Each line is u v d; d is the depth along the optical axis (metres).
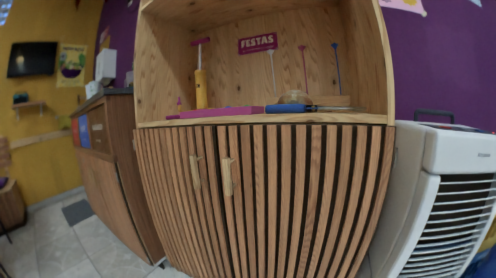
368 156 0.275
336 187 0.311
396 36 0.453
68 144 1.343
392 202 0.364
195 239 0.511
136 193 0.613
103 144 0.556
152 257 0.640
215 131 0.401
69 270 0.428
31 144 0.828
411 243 0.219
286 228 0.364
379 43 0.242
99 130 0.557
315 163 0.312
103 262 0.619
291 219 0.364
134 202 0.599
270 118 0.355
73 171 1.399
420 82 0.450
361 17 0.304
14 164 0.574
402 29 0.428
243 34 0.720
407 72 0.471
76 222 0.888
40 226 0.613
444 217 0.198
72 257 0.535
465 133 0.142
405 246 0.228
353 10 0.350
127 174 0.578
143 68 0.550
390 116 0.254
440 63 0.372
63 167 1.262
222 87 0.818
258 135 0.348
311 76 0.646
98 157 0.611
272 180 0.355
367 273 0.389
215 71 0.816
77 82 1.380
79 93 1.438
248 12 0.635
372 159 0.265
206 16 0.638
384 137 0.254
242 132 0.362
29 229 0.487
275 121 0.352
